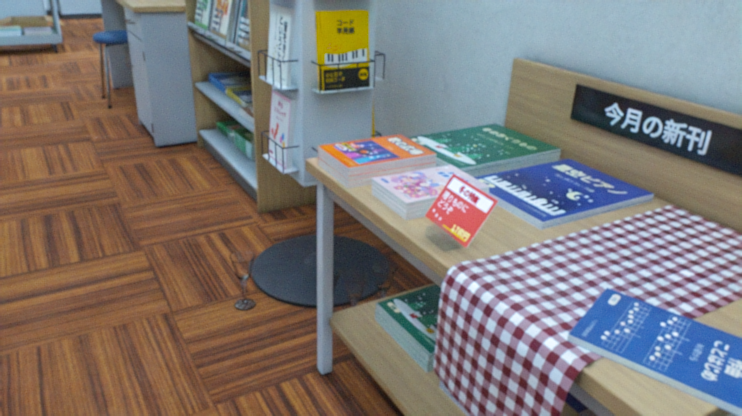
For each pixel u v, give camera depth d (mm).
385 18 2041
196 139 3236
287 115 1729
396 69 2039
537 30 1460
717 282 914
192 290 1926
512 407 820
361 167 1198
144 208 2473
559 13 1392
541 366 758
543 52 1456
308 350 1670
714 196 1113
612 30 1277
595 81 1298
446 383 956
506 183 1217
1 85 4238
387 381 1301
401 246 1104
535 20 1460
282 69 1684
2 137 3221
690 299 867
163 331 1725
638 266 951
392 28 2015
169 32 2961
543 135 1459
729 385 686
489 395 856
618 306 824
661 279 916
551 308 828
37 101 3892
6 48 5475
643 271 938
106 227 2305
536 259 960
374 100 2206
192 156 3057
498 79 1611
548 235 1043
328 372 1579
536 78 1445
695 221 1115
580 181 1242
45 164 2883
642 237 1046
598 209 1121
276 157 1791
